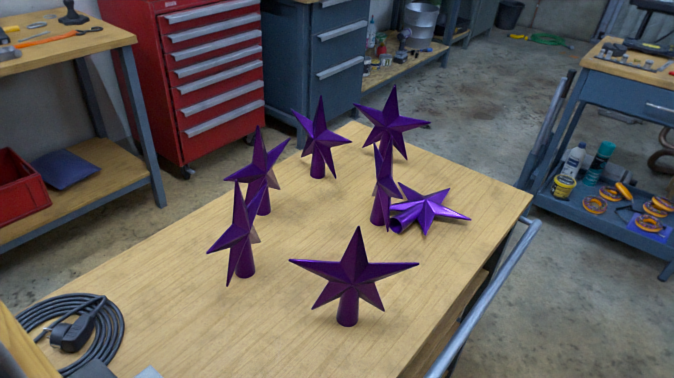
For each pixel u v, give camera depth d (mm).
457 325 1295
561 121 1928
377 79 3119
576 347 1678
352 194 977
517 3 4884
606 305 1848
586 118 3238
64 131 2171
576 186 2268
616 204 2162
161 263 788
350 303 668
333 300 741
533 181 2338
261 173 838
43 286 1782
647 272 2013
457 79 3704
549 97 3504
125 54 1715
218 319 700
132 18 1890
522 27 5002
